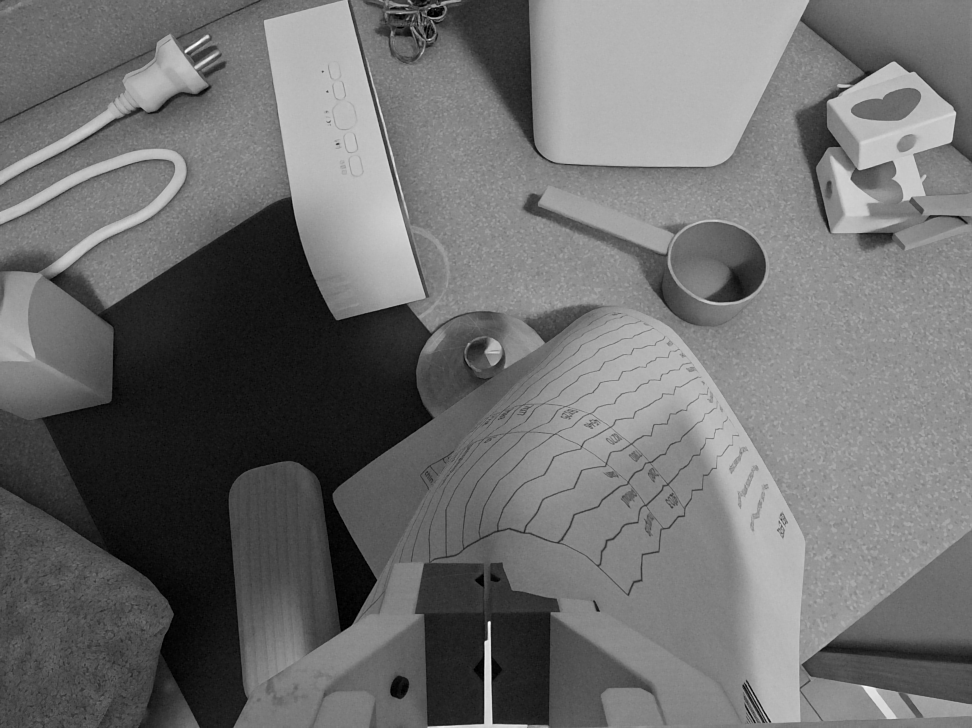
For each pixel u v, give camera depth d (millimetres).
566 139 342
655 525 135
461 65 401
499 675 88
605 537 111
